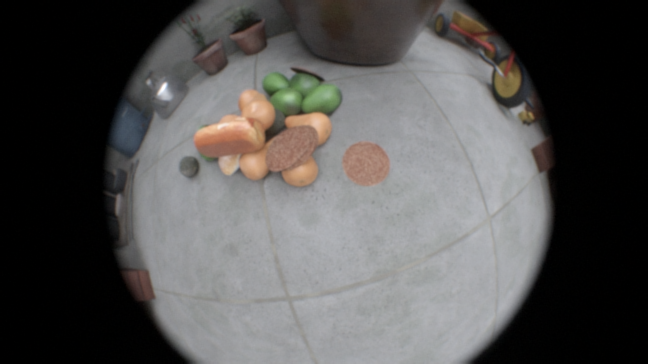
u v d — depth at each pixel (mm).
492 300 206
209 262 296
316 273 283
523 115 317
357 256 287
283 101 322
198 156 381
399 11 193
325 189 327
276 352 226
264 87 370
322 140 317
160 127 469
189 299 265
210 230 318
